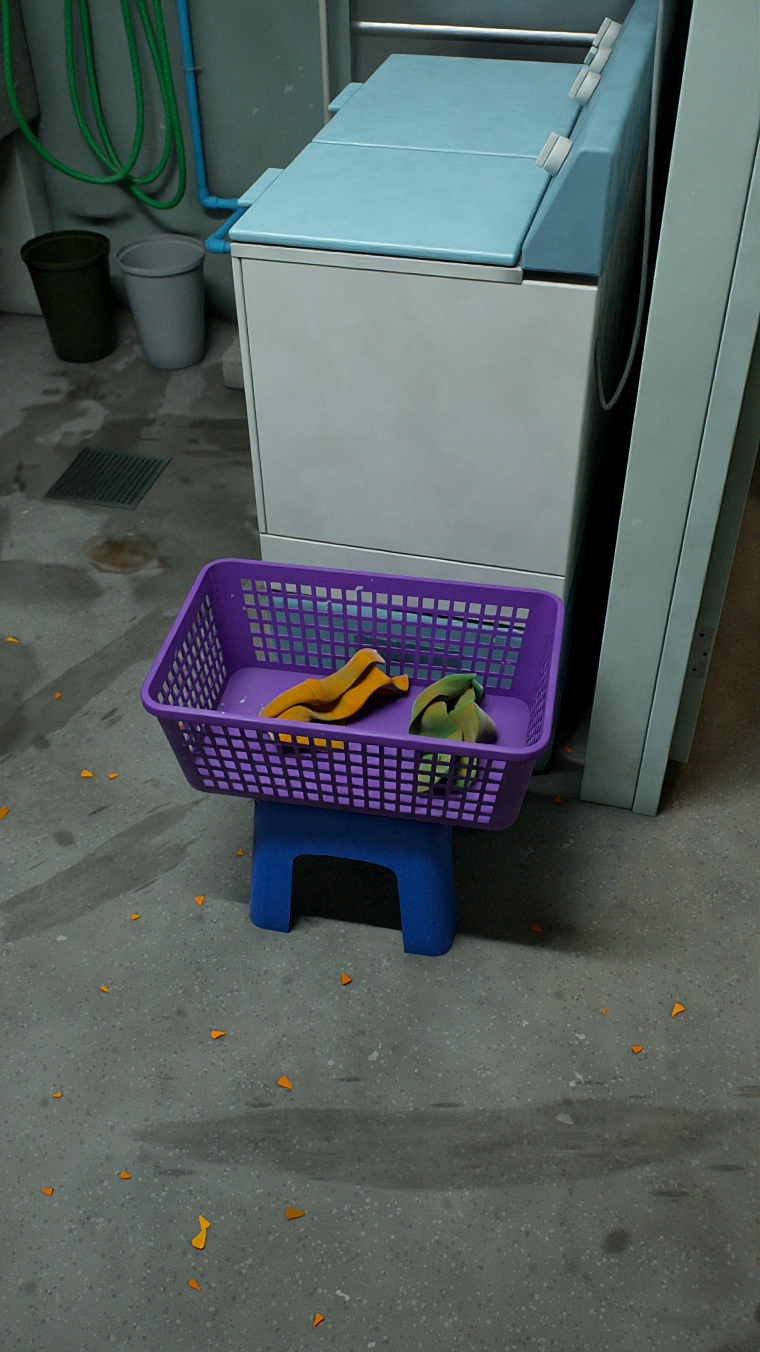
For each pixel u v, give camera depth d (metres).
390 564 1.629
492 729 1.520
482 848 1.723
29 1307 1.260
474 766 1.339
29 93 2.753
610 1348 1.222
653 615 1.530
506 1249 1.298
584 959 1.578
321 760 1.385
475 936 1.608
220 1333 1.239
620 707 1.647
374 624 1.582
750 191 1.161
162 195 2.879
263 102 2.671
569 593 1.715
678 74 2.420
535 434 1.441
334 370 1.454
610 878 1.679
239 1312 1.254
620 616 1.544
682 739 1.774
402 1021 1.512
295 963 1.579
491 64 1.866
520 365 1.387
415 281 1.352
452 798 1.394
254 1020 1.516
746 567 2.222
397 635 1.585
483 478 1.501
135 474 2.489
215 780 1.458
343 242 1.347
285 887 1.563
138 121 2.699
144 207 2.911
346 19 2.513
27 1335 1.239
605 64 1.653
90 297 2.766
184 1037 1.499
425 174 1.499
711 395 1.309
